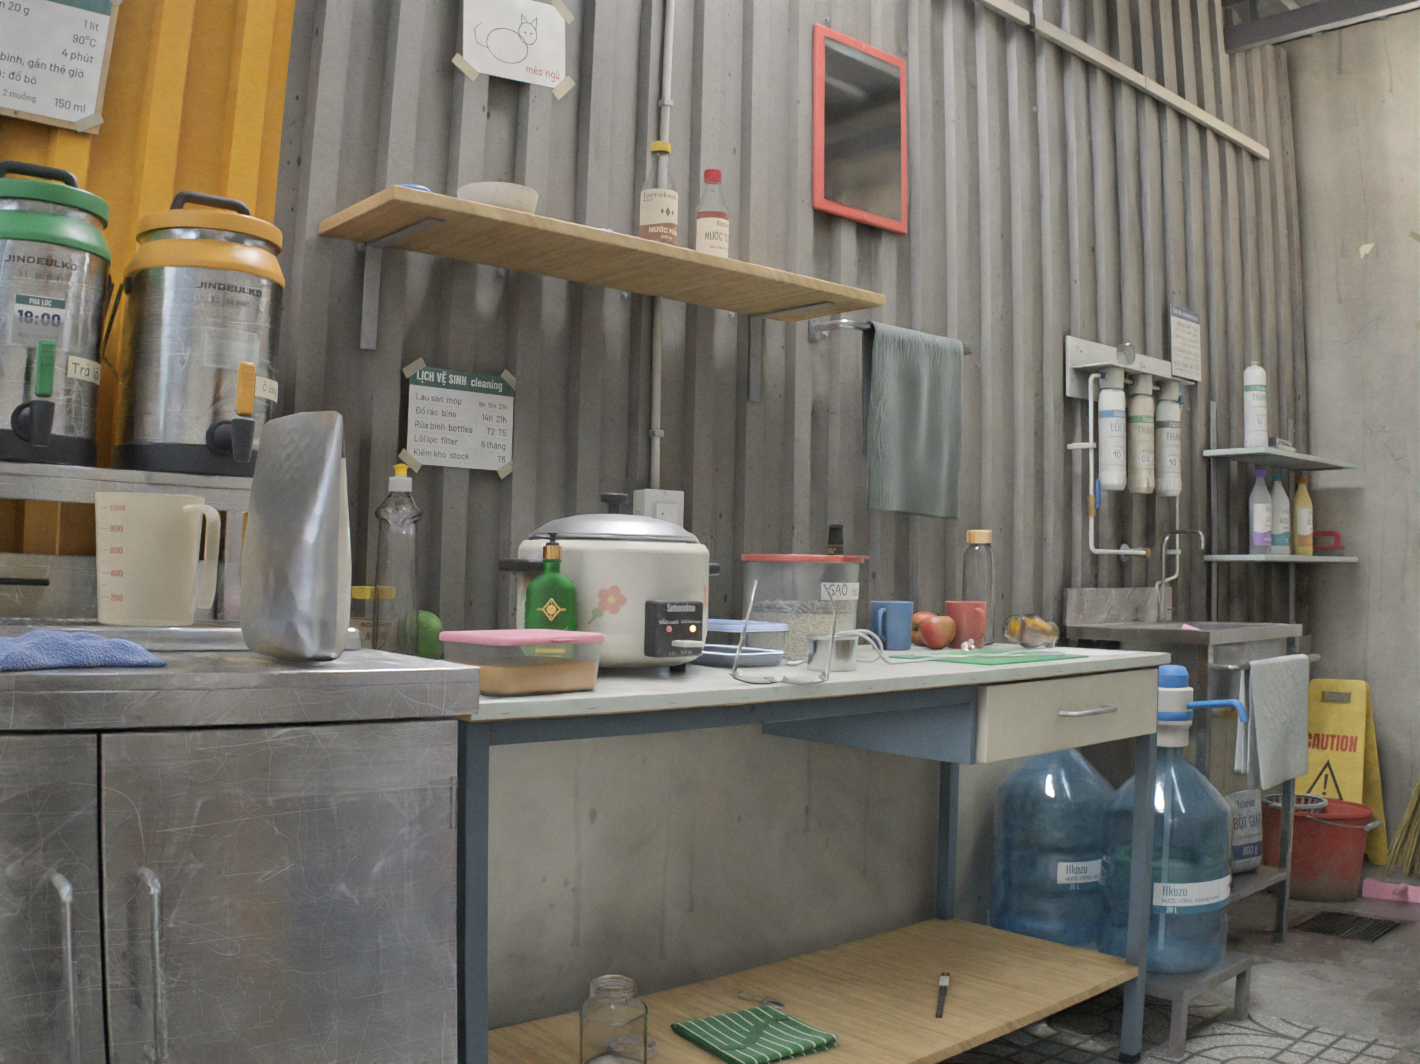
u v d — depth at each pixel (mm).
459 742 1352
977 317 2863
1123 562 3235
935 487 2526
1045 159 3063
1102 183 3224
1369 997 2495
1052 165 3070
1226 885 2370
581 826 2060
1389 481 3828
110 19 1594
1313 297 4067
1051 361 3020
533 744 2008
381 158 1891
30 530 1516
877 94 2619
